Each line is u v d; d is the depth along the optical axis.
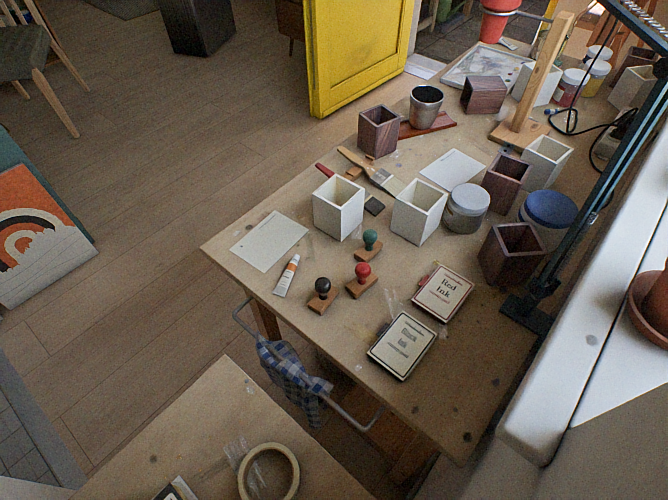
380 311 0.722
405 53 2.671
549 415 0.333
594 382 0.351
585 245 0.817
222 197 1.999
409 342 0.665
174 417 0.626
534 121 1.070
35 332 1.529
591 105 1.150
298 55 2.970
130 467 0.582
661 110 0.405
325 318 0.714
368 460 1.240
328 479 0.570
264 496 0.557
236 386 0.656
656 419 0.214
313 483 0.567
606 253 0.443
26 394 1.375
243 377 0.666
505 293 0.745
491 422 0.627
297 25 2.659
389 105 2.528
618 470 0.217
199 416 0.627
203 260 1.746
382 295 0.744
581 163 0.984
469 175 0.957
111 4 3.615
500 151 1.014
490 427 0.641
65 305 1.604
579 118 1.108
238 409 0.633
